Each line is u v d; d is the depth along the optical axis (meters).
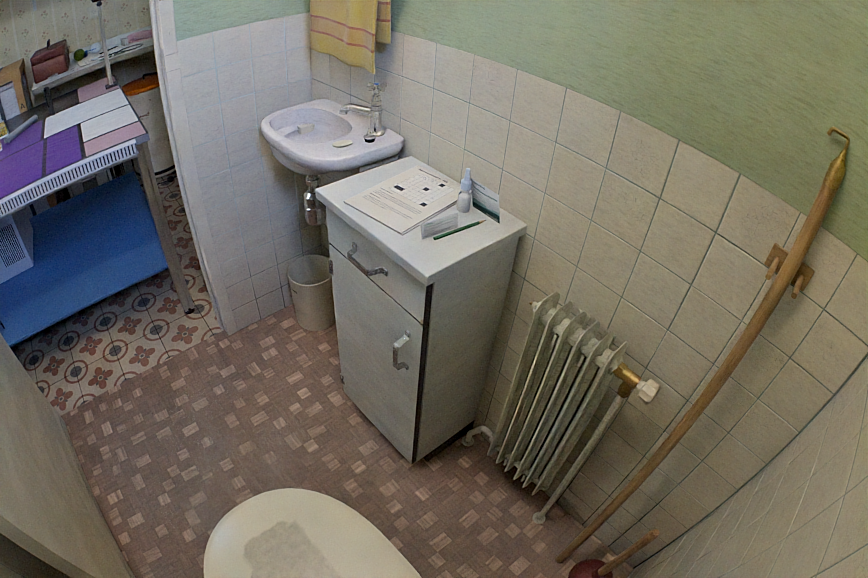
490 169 0.986
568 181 0.845
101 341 1.658
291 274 1.720
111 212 1.932
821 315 0.539
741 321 0.669
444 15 0.874
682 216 0.689
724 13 0.476
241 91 1.243
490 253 0.961
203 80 1.140
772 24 0.428
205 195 1.360
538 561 1.184
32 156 1.215
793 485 0.493
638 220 0.761
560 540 1.232
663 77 0.606
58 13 1.780
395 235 0.913
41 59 1.652
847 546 0.242
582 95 0.736
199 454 1.364
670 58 0.581
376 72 1.126
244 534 0.793
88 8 1.899
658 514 0.991
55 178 1.110
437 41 0.925
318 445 1.438
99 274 1.611
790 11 0.396
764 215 0.570
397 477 1.376
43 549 0.590
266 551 0.773
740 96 0.522
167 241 1.576
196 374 1.596
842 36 0.352
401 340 1.004
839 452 0.401
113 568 0.889
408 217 0.952
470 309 1.037
